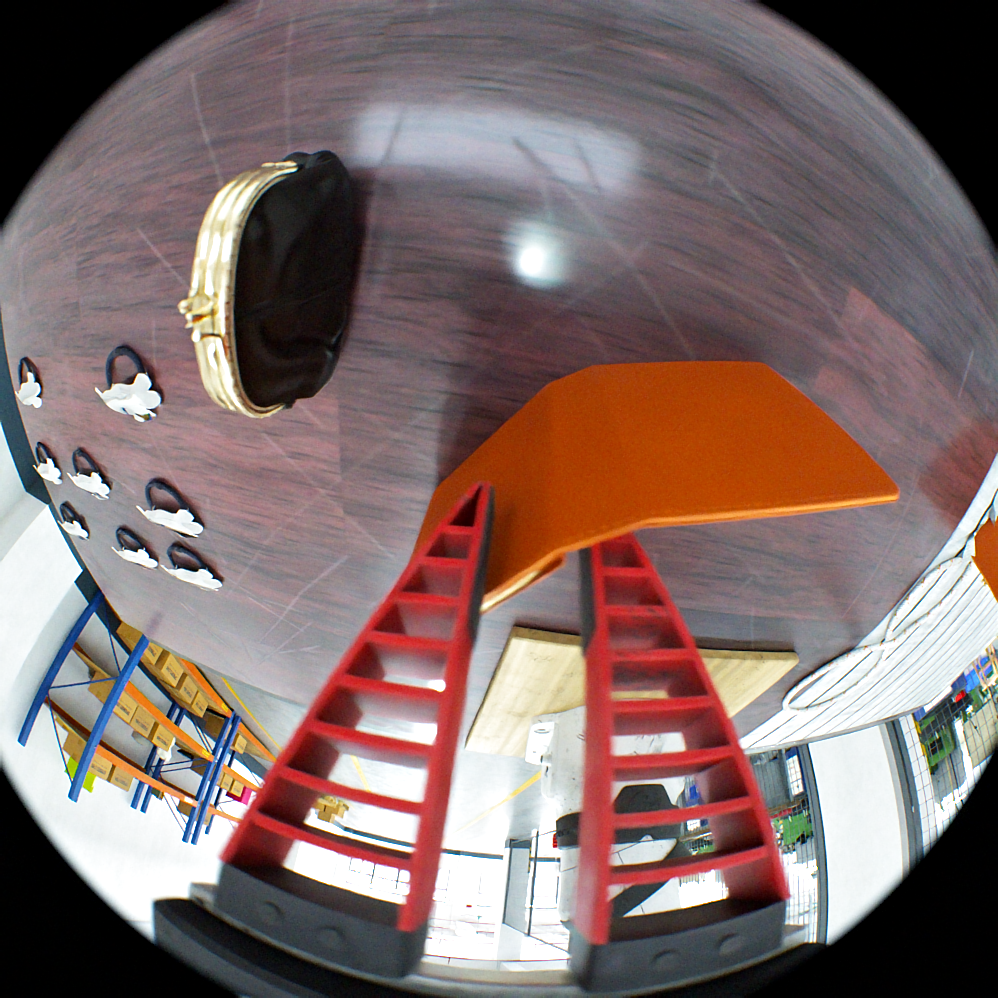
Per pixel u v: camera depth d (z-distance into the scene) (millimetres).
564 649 292
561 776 313
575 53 89
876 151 73
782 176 106
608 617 87
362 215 143
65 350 180
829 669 318
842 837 1069
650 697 337
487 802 4480
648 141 112
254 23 63
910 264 105
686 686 77
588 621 90
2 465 1112
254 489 244
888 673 355
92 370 192
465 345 178
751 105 87
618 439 121
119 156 98
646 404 137
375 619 86
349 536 259
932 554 219
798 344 153
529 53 91
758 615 275
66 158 77
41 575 1338
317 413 206
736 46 66
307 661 384
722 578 252
